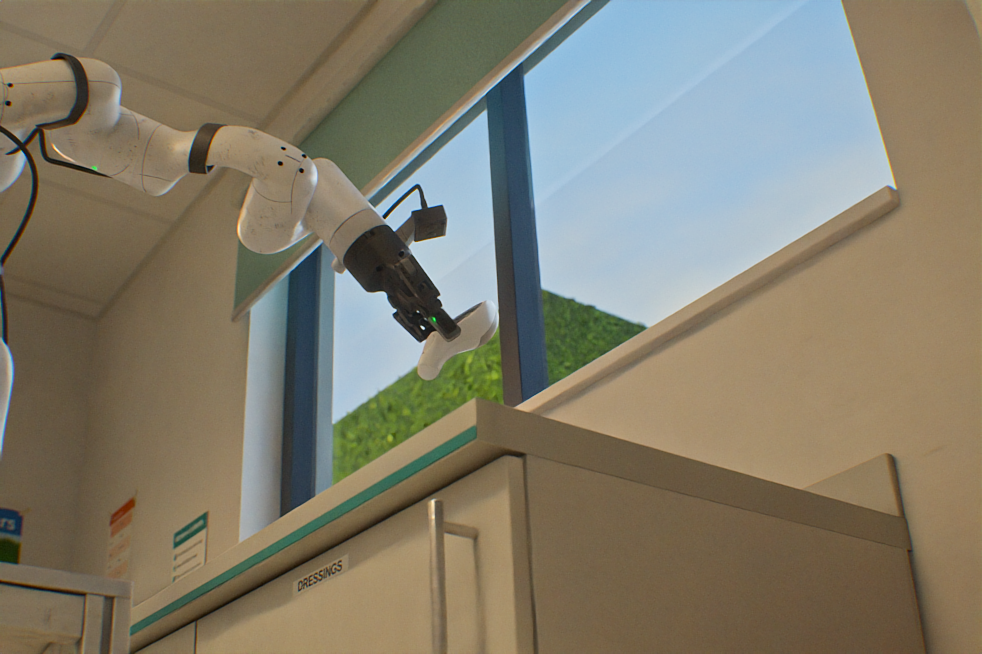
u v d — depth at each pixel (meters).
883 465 1.297
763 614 1.048
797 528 1.133
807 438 1.420
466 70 2.306
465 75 2.304
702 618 0.996
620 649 0.922
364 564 1.070
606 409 1.749
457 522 0.966
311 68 3.046
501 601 0.891
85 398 4.005
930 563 1.228
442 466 0.965
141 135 1.351
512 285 2.227
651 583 0.975
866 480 1.311
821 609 1.105
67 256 3.782
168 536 3.062
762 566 1.075
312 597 1.134
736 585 1.041
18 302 3.988
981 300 1.260
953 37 1.378
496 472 0.940
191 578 1.316
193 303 3.356
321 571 1.131
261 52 2.983
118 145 1.345
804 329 1.470
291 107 3.128
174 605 1.336
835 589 1.133
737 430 1.521
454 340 1.371
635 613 0.949
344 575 1.094
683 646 0.967
